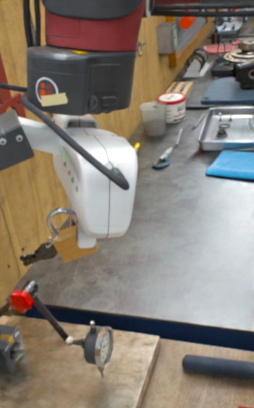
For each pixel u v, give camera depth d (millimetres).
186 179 1346
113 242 1113
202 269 992
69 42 410
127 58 429
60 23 408
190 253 1044
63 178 510
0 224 953
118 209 407
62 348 808
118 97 437
